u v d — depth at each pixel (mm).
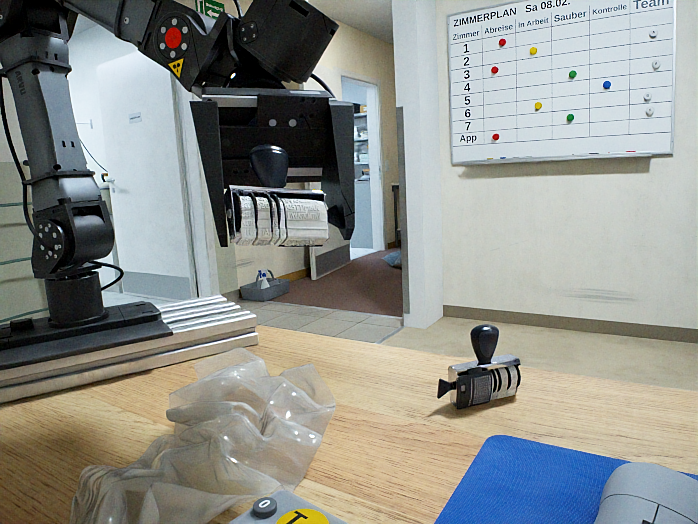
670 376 2085
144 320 583
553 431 378
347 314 3382
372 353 574
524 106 2698
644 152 2361
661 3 2255
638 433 364
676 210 2399
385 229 6160
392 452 364
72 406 466
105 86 4016
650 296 2532
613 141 2487
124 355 543
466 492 305
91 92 4862
